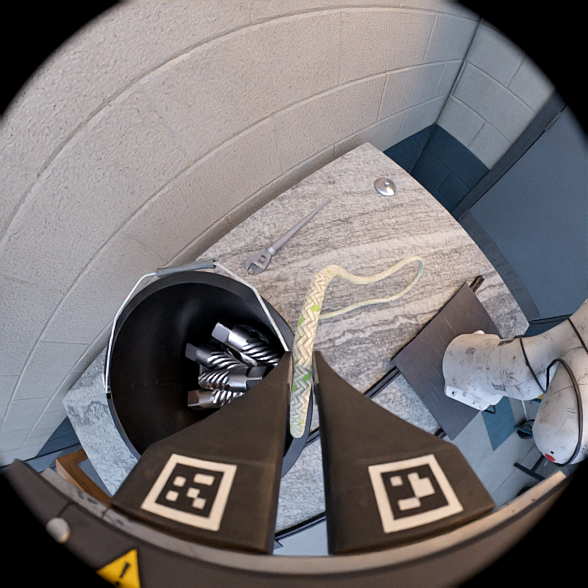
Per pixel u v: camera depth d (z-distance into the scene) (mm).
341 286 530
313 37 243
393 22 239
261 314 266
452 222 529
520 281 923
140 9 85
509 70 298
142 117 229
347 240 551
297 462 455
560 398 115
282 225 578
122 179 291
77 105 142
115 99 177
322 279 135
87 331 495
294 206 586
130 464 486
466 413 404
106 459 494
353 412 66
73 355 507
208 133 334
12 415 365
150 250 480
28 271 242
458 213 1119
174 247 532
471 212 1022
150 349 359
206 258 583
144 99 207
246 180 511
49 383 478
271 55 251
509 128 494
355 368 489
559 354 165
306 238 563
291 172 592
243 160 448
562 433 91
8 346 267
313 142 530
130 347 314
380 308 509
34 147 133
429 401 427
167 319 364
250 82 285
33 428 524
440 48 346
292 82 326
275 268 556
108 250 380
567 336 152
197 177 407
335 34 248
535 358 204
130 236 401
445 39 309
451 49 356
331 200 578
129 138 242
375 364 485
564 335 159
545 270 711
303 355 112
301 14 190
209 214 526
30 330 313
